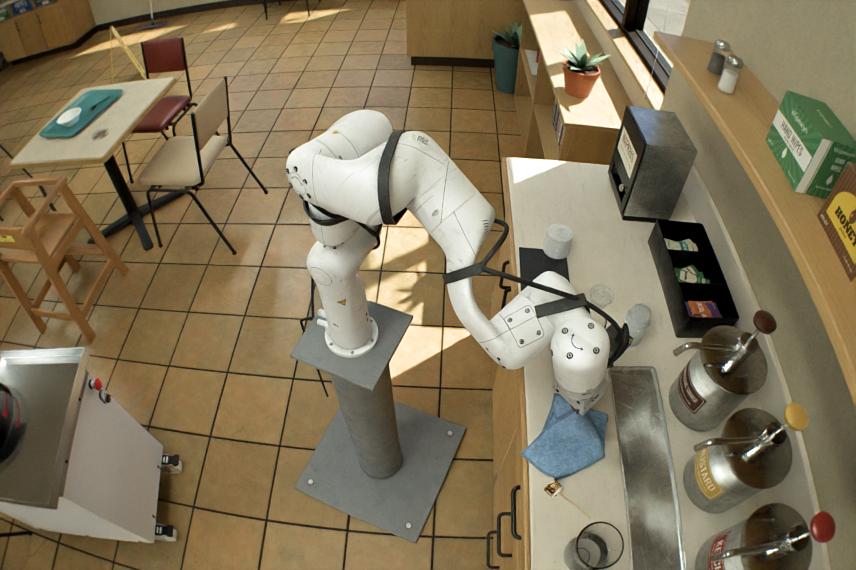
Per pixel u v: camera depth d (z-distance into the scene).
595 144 1.888
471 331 0.634
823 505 0.719
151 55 2.642
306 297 2.327
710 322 1.063
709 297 1.160
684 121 1.470
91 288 2.342
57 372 1.212
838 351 0.520
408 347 2.160
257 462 1.800
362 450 1.565
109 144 1.929
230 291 2.343
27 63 4.843
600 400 1.018
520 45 3.080
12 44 4.577
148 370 2.039
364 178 0.570
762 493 0.855
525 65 2.918
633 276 1.242
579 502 0.876
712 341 0.883
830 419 0.751
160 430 1.856
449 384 2.046
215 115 2.149
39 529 1.494
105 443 1.282
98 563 1.454
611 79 2.087
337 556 1.582
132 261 2.470
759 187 0.731
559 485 0.875
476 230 0.609
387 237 2.582
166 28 4.883
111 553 1.490
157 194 2.836
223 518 1.643
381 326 1.180
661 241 1.224
